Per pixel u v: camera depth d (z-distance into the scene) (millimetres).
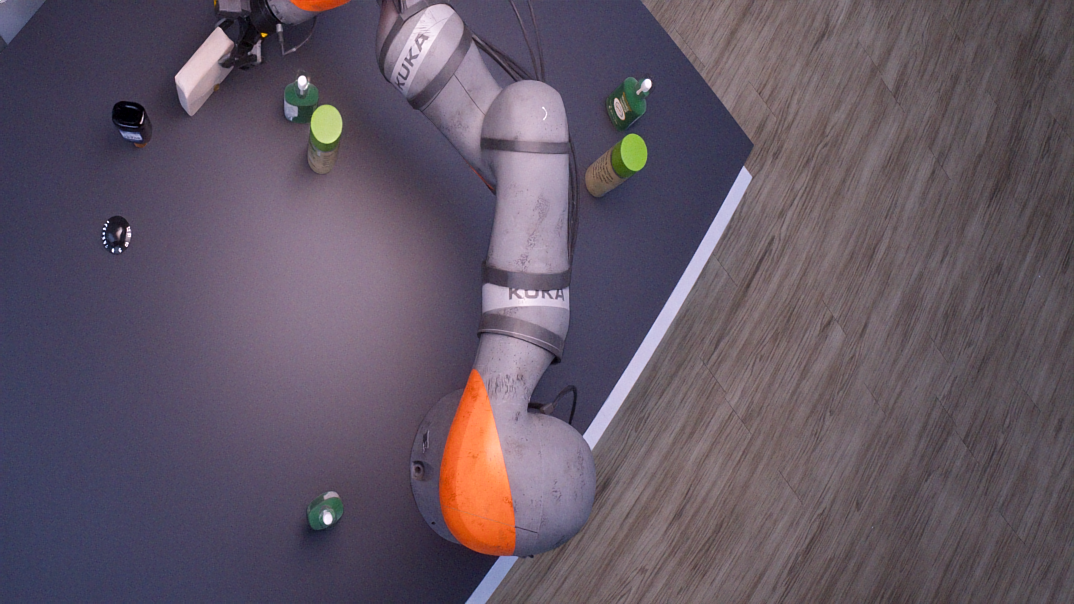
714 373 2253
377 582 1407
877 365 2240
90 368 1493
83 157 1582
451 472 1078
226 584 1407
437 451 1359
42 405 1477
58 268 1534
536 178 1116
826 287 2303
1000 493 2123
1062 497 2113
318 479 1450
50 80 1616
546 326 1099
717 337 2277
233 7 1368
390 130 1593
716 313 2294
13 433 1464
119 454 1458
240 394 1484
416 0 1229
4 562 1409
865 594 2071
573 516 1030
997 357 2229
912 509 2126
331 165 1538
